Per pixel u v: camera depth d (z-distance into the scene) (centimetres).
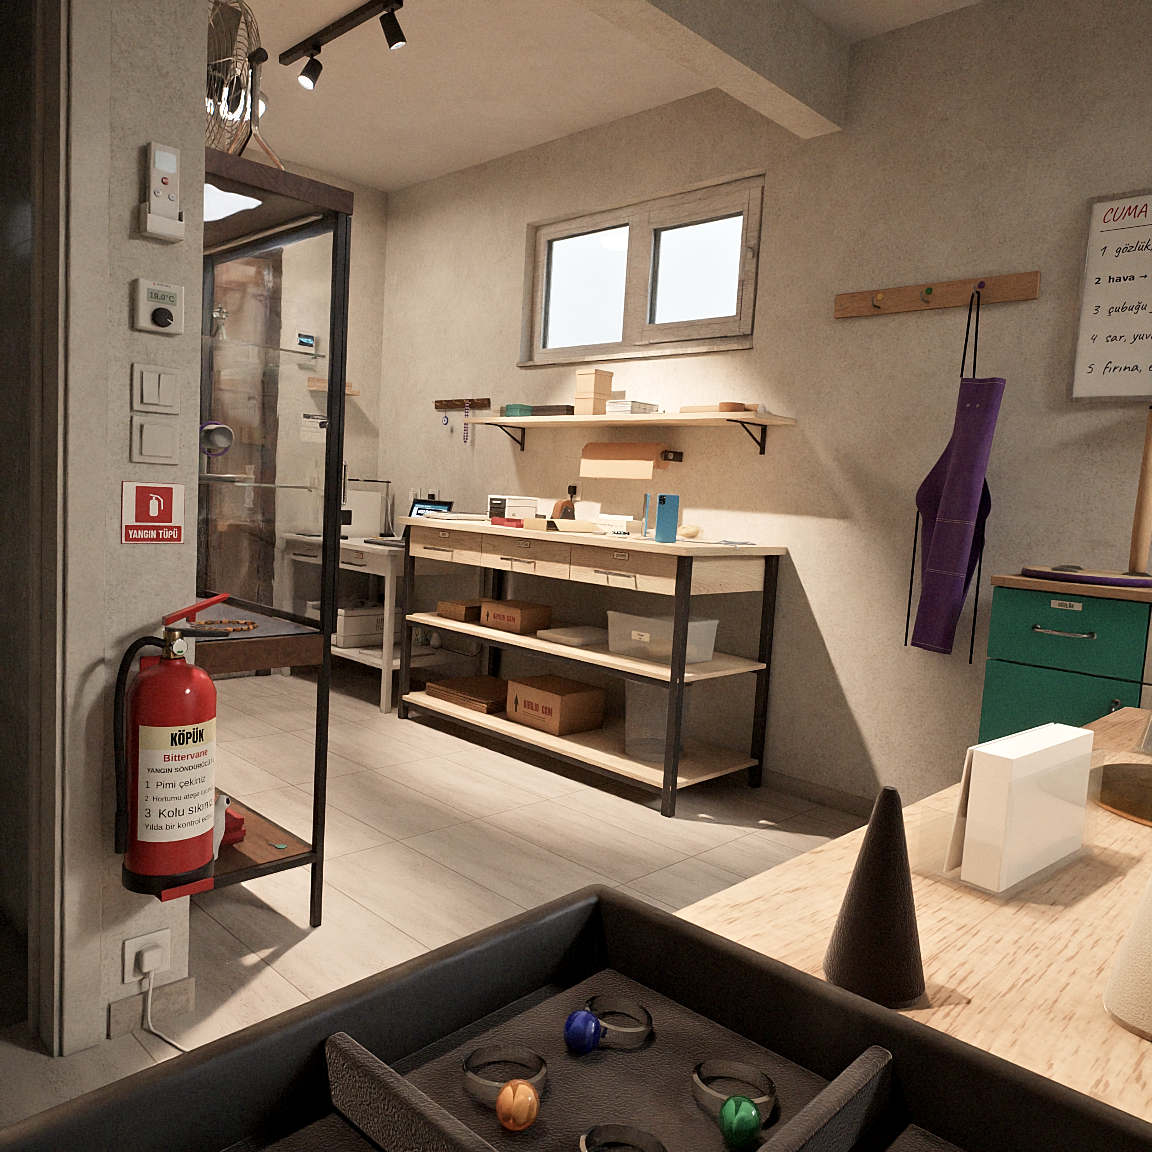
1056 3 267.3
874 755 312.7
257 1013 180.3
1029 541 276.1
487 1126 20.8
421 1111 18.9
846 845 41.8
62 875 160.9
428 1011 23.7
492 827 286.2
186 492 169.3
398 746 367.7
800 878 37.8
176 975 177.9
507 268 437.1
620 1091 22.3
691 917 33.7
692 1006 26.1
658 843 281.0
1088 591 223.6
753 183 347.8
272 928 214.4
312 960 201.3
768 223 336.5
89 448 155.6
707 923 33.3
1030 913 35.7
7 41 195.1
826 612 324.0
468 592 463.8
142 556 165.0
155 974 174.9
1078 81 263.7
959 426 281.1
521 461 433.6
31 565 161.0
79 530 155.9
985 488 280.0
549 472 420.5
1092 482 263.8
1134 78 254.0
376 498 483.9
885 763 310.0
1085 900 37.3
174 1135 18.8
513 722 372.6
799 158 327.0
